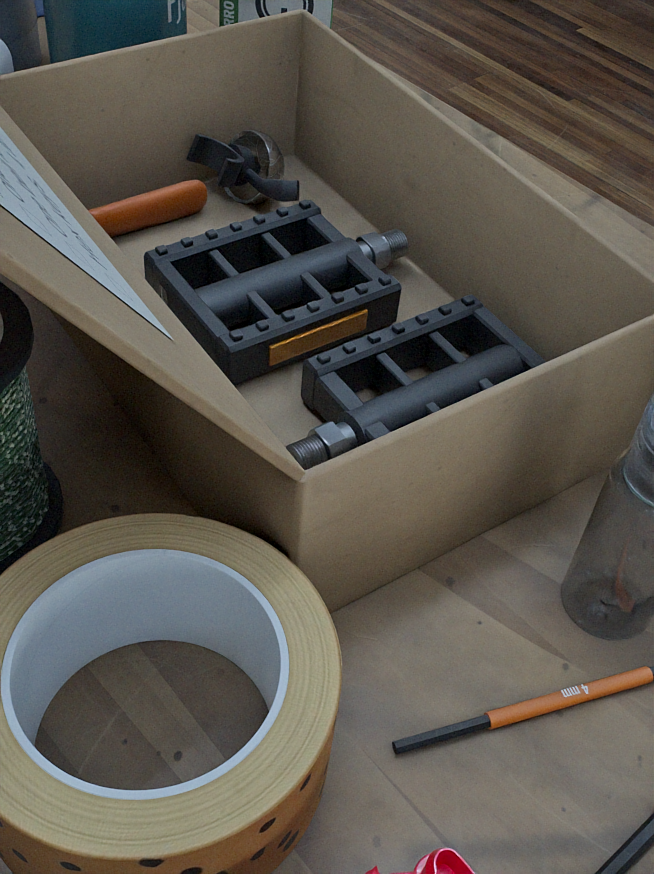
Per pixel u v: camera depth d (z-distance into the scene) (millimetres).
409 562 379
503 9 2707
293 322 432
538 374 341
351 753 335
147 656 353
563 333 432
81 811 265
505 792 330
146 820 264
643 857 319
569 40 2614
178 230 510
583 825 324
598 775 336
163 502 399
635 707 354
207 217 519
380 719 344
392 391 414
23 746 275
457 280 481
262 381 442
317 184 547
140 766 326
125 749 329
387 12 2640
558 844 319
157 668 350
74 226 300
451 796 327
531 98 2394
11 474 347
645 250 538
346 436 398
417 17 2634
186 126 512
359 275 467
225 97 514
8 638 297
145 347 235
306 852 312
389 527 351
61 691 341
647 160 2248
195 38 482
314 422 428
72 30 516
